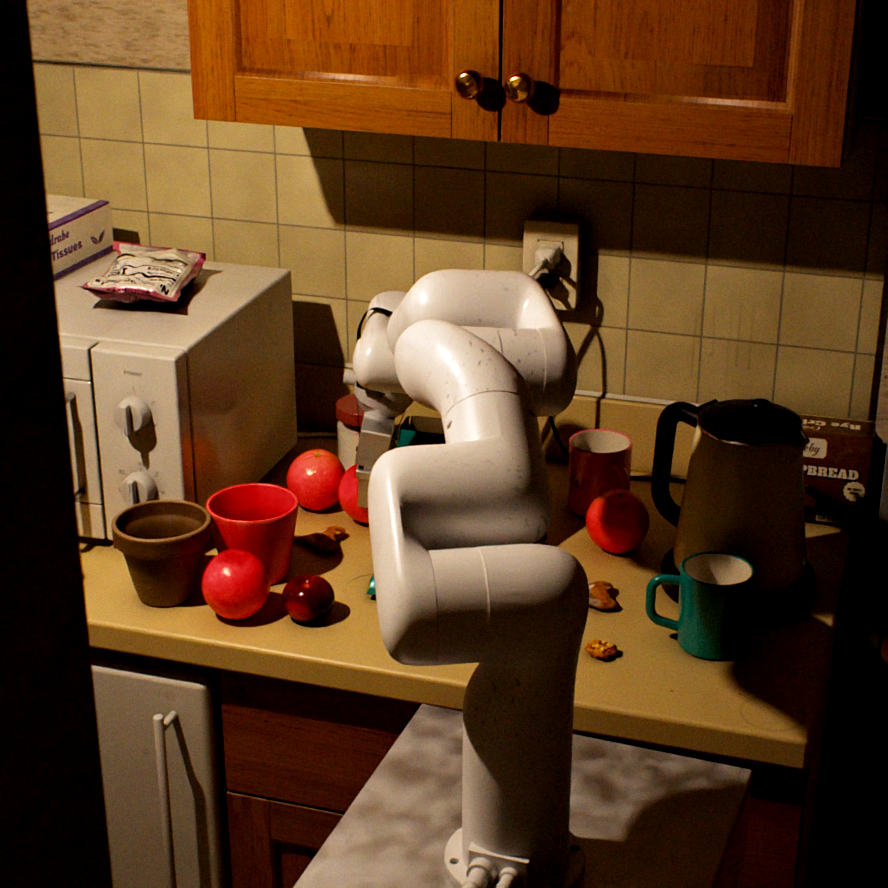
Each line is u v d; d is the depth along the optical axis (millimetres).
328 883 1481
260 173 2324
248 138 2308
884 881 2105
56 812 528
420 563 1359
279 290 2230
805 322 2173
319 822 1977
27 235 469
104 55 2336
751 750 1735
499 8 1839
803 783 1758
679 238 2180
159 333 2028
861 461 2114
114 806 2049
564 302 2224
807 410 2218
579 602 1365
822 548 2105
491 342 1583
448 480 1412
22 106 458
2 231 456
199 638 1899
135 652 1932
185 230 2394
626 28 1806
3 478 472
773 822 1787
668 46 1800
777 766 1759
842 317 2155
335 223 2319
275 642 1890
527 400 1492
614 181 2176
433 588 1346
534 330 1611
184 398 1993
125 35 2314
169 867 2001
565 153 2181
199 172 2351
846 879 2120
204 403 2047
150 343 1997
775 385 2218
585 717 1781
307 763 1947
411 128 1923
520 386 1495
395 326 1756
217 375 2073
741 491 1894
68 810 535
